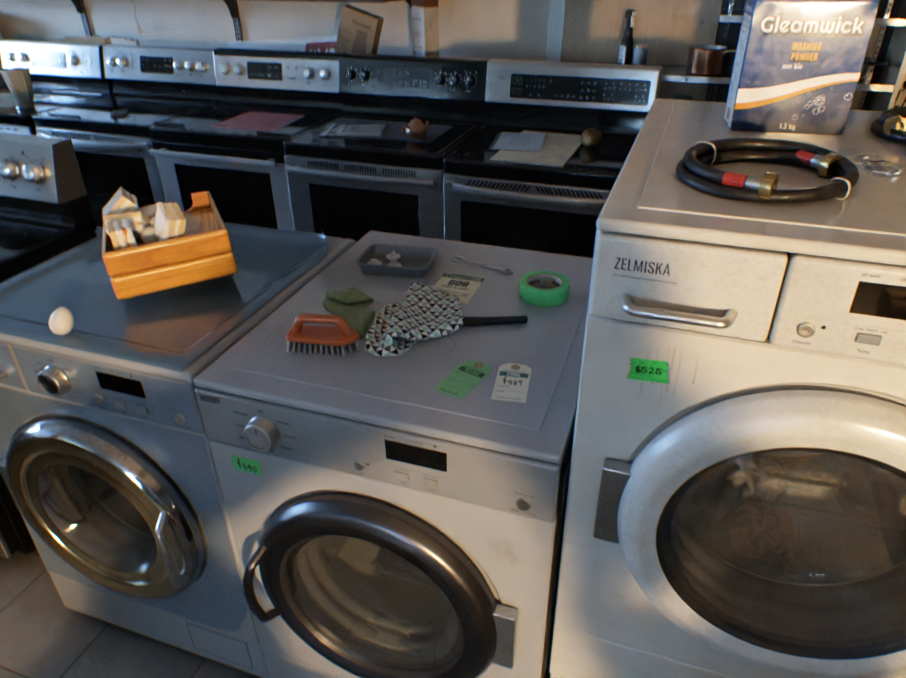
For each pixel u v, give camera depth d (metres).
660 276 0.857
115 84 3.895
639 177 0.990
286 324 1.404
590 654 1.275
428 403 1.160
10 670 1.804
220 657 1.773
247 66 3.508
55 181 1.983
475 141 2.914
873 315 0.790
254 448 1.233
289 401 1.180
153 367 1.282
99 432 1.425
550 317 1.417
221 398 1.232
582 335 1.355
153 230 1.517
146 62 3.726
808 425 0.839
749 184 0.873
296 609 1.432
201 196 1.731
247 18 4.192
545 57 3.714
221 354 1.332
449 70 3.121
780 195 0.862
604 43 3.485
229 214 3.770
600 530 1.070
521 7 3.632
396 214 3.550
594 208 2.532
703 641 1.085
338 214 3.378
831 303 0.801
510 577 1.218
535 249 3.059
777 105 1.171
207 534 1.500
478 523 1.177
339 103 3.449
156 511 1.429
